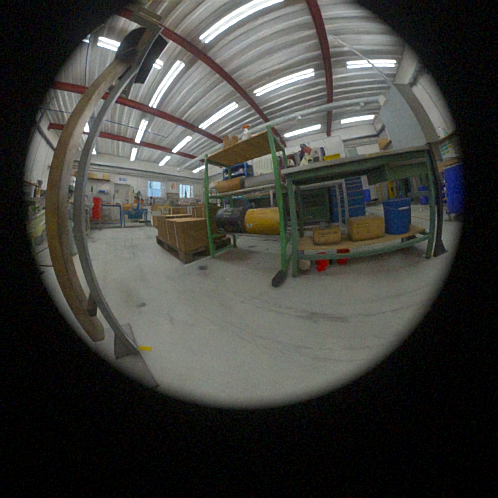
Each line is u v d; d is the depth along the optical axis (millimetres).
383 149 2594
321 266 686
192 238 1200
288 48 1136
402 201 364
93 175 2617
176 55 1087
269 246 1531
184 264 1026
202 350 166
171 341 171
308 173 744
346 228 1236
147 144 3797
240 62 1543
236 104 2642
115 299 254
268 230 1007
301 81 1984
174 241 1210
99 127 168
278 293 563
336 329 173
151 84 1545
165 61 1133
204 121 3490
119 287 376
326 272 648
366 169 747
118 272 540
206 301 512
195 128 3631
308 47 1008
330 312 285
